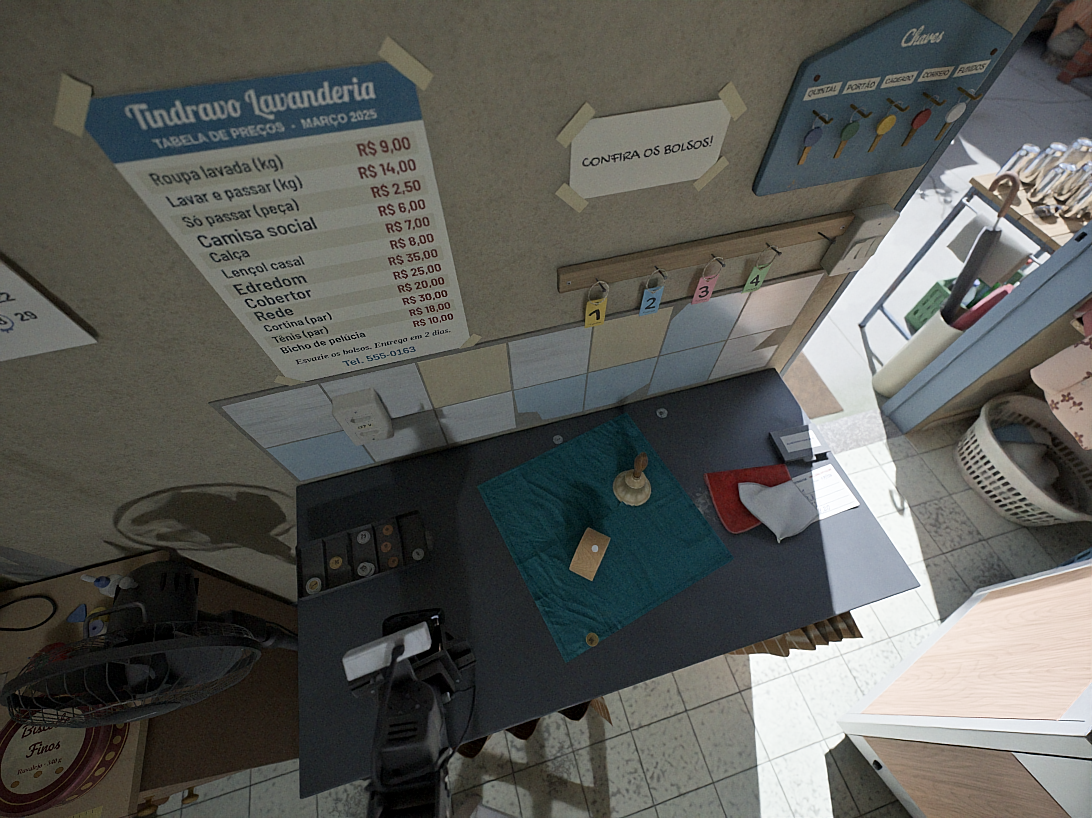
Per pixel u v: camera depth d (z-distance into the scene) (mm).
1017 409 1955
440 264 653
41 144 428
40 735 834
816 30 538
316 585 875
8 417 665
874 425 2132
